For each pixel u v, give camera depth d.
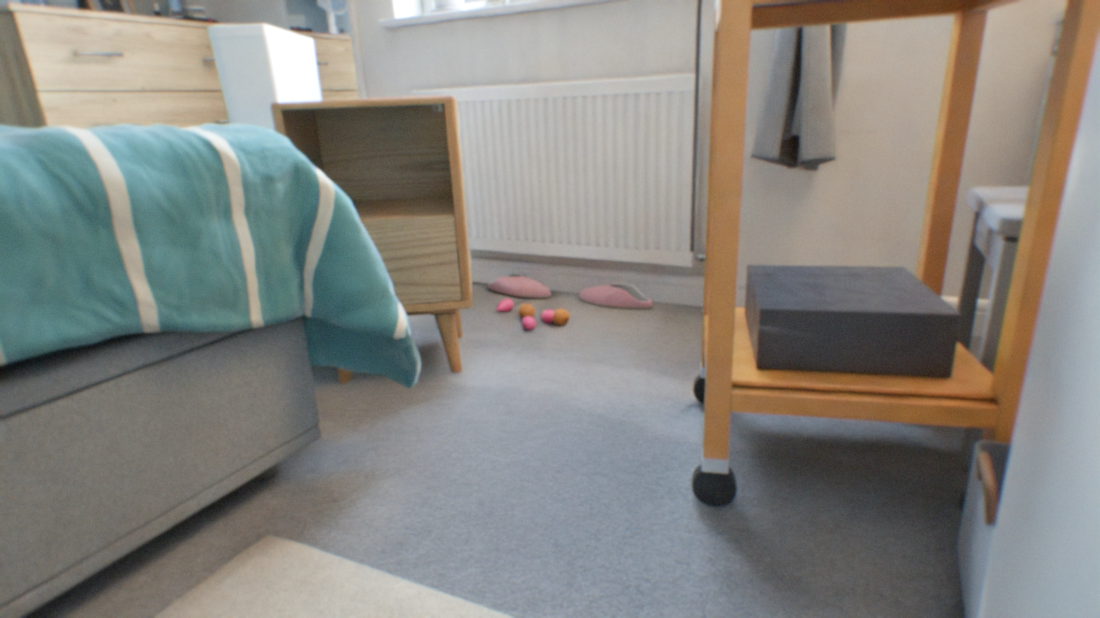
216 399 0.990
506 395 1.457
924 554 0.911
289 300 1.042
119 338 0.878
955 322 0.919
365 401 1.460
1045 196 0.790
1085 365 0.392
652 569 0.902
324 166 1.680
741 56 0.813
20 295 0.725
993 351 1.024
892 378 0.954
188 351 0.947
